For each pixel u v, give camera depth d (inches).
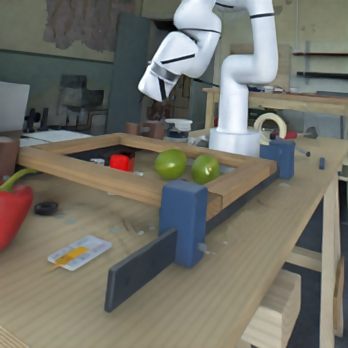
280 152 27.82
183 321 11.36
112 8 215.51
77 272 13.71
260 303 13.66
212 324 11.32
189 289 13.12
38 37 168.05
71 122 184.01
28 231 16.87
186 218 14.95
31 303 11.70
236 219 20.17
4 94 82.87
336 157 41.30
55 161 21.98
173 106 264.47
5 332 10.45
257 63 31.75
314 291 61.58
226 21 205.63
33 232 16.81
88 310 11.56
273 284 15.03
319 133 163.97
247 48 194.16
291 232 18.96
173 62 28.64
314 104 104.80
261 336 13.20
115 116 203.09
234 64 34.13
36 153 23.72
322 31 176.33
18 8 159.26
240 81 34.07
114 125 202.05
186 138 44.75
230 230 18.60
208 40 30.35
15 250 15.03
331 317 40.24
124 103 209.69
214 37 30.67
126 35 214.39
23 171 16.57
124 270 11.93
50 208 19.25
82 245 15.64
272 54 32.00
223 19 206.96
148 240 16.83
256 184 22.43
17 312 11.22
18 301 11.76
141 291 12.79
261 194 25.21
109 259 14.85
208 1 31.69
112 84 202.57
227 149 31.94
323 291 41.73
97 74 202.11
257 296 13.34
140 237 17.09
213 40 30.53
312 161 38.02
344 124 159.46
